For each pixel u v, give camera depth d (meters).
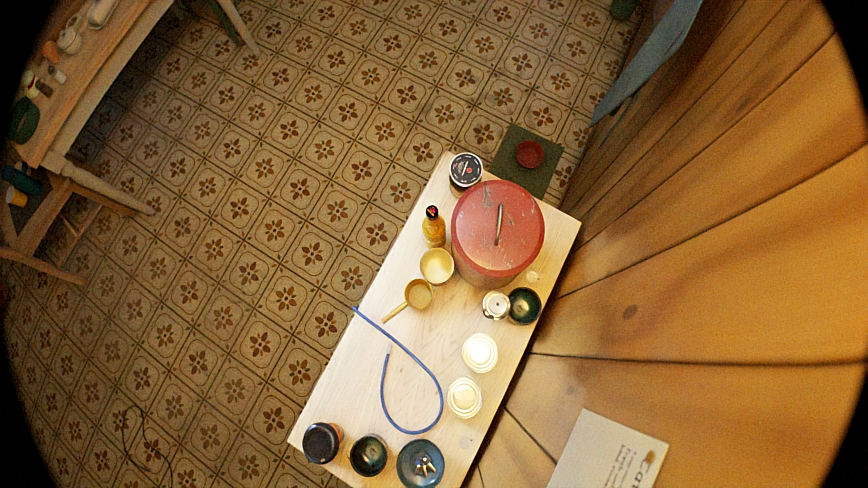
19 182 1.340
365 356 0.935
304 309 1.785
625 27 2.094
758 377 0.219
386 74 2.058
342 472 0.876
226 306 1.798
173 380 1.724
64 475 1.613
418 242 0.996
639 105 1.045
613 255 0.657
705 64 0.606
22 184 1.359
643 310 0.439
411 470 0.865
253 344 1.755
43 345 1.772
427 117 1.992
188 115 2.045
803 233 0.232
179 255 1.862
